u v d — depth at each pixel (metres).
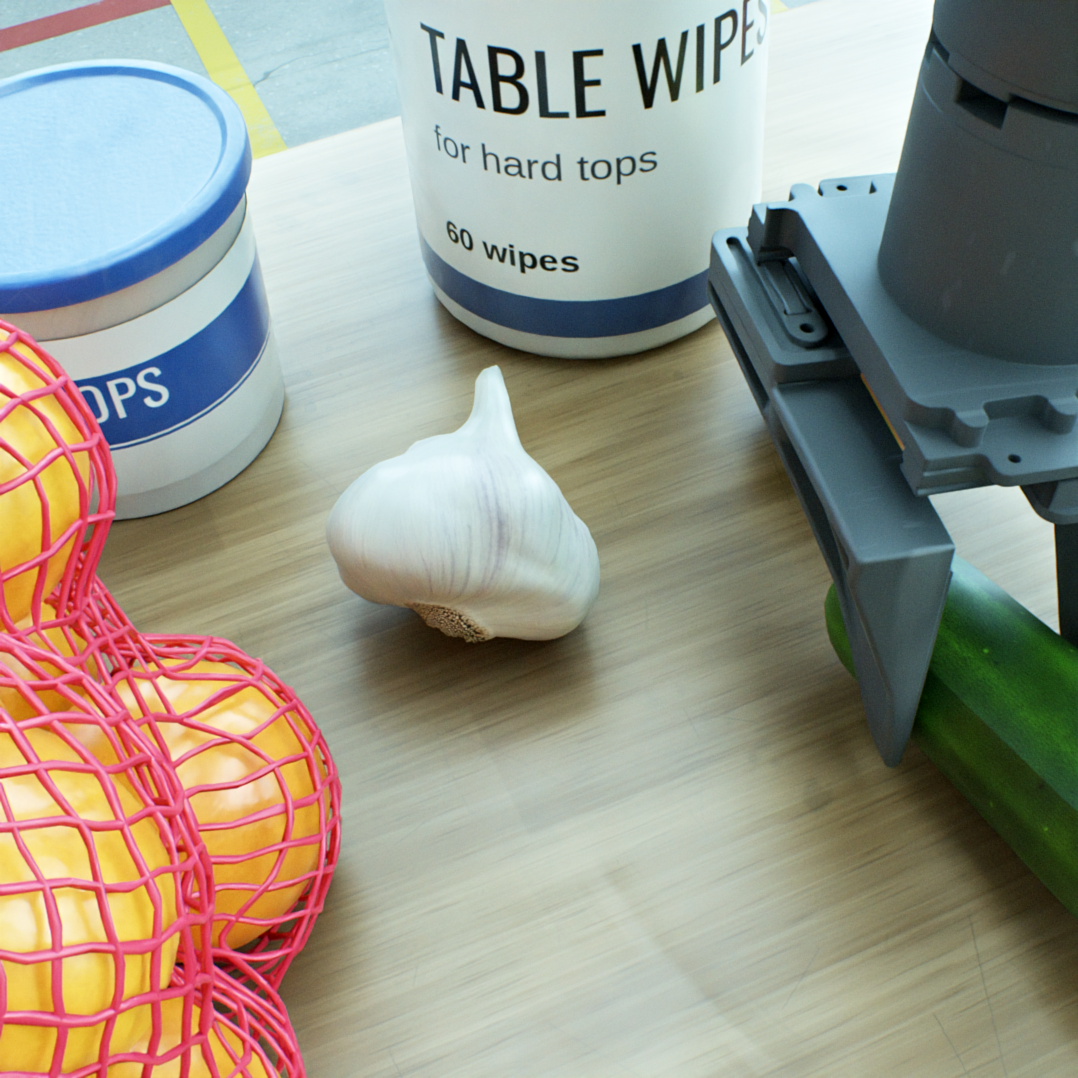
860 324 0.302
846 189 0.344
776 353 0.319
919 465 0.285
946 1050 0.316
